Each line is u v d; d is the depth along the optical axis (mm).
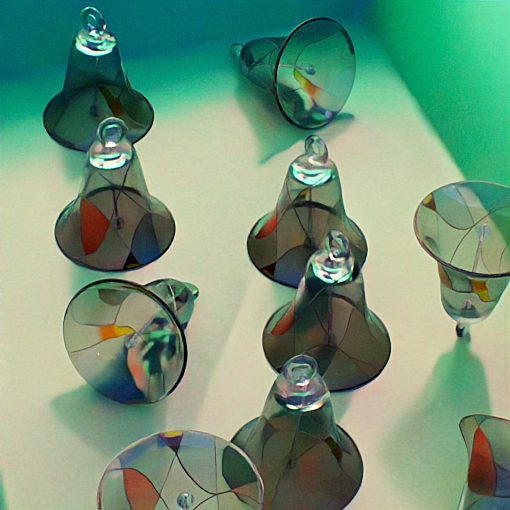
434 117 1229
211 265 1106
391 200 1167
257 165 1192
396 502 954
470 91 1183
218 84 1268
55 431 986
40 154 1192
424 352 1050
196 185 1172
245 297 1083
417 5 1260
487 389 1027
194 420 997
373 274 1106
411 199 1169
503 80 1143
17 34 1250
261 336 1056
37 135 1209
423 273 1108
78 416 996
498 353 1052
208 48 1304
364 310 1015
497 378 1035
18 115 1227
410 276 1106
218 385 1021
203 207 1153
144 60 1289
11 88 1253
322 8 1328
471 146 1178
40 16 1249
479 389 1027
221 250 1119
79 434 985
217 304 1077
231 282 1094
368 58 1303
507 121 1136
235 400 1011
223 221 1142
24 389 1012
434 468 975
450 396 1021
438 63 1227
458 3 1203
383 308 1080
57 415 996
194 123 1228
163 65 1284
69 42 1267
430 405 1015
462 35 1196
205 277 1097
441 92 1221
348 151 1209
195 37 1302
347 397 1017
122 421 994
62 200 1153
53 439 981
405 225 1146
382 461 978
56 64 1272
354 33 1330
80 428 989
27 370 1024
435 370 1038
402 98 1263
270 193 1168
